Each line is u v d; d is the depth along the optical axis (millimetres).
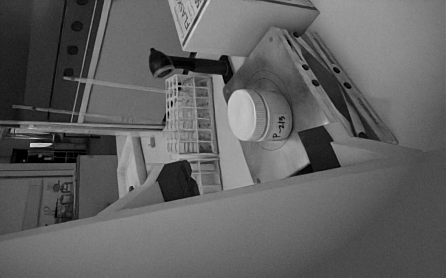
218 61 664
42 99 826
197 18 432
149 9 744
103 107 887
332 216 52
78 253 68
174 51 826
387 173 58
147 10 744
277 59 410
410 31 333
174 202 76
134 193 106
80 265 64
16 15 685
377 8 371
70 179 3528
